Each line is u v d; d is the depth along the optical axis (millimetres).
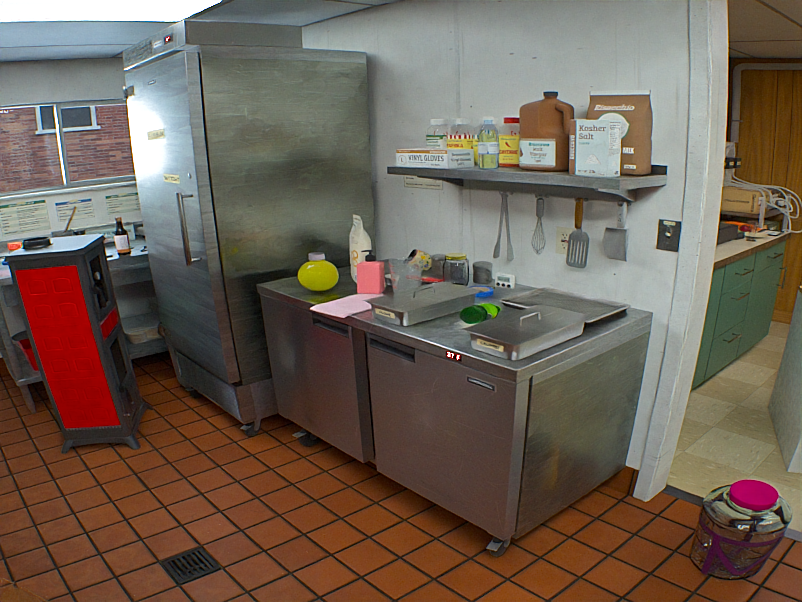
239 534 1909
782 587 1486
